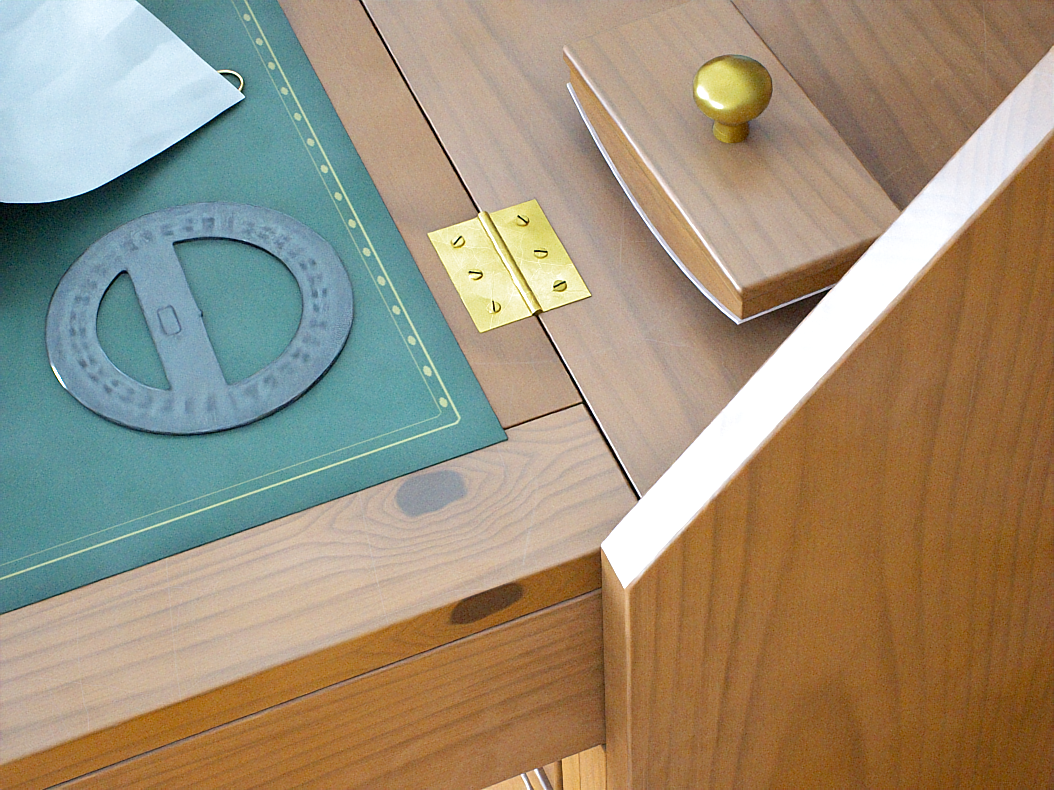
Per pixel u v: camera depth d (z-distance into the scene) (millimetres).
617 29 827
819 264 757
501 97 853
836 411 683
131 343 786
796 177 779
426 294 794
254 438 758
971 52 858
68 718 696
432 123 846
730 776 812
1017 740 877
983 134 646
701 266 779
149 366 779
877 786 860
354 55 869
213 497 744
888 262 661
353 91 857
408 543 731
